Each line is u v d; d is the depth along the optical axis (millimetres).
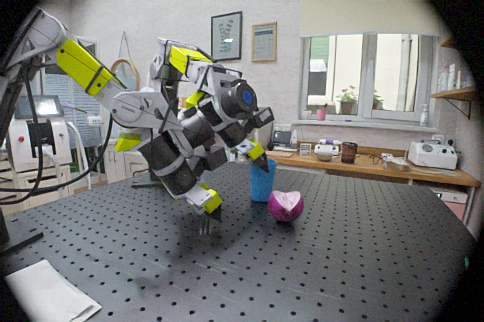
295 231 410
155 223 431
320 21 1529
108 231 394
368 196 584
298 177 755
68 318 204
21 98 1316
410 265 302
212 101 426
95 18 2574
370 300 245
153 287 269
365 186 667
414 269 292
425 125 1393
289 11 1620
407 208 503
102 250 337
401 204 527
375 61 1520
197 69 431
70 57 268
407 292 250
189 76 453
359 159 1409
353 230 411
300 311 237
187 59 461
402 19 1292
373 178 1613
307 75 1776
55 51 263
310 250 352
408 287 259
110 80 295
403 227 415
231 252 346
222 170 831
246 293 264
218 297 258
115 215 458
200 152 425
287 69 1727
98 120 2472
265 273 303
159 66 543
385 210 495
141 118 311
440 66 1264
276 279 288
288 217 417
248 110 402
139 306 238
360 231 407
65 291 236
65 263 298
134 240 371
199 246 360
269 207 436
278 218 428
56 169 1354
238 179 723
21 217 419
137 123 311
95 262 307
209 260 326
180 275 293
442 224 416
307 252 347
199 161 409
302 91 1820
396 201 547
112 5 2402
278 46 1717
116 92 302
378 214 476
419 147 1245
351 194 600
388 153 1517
